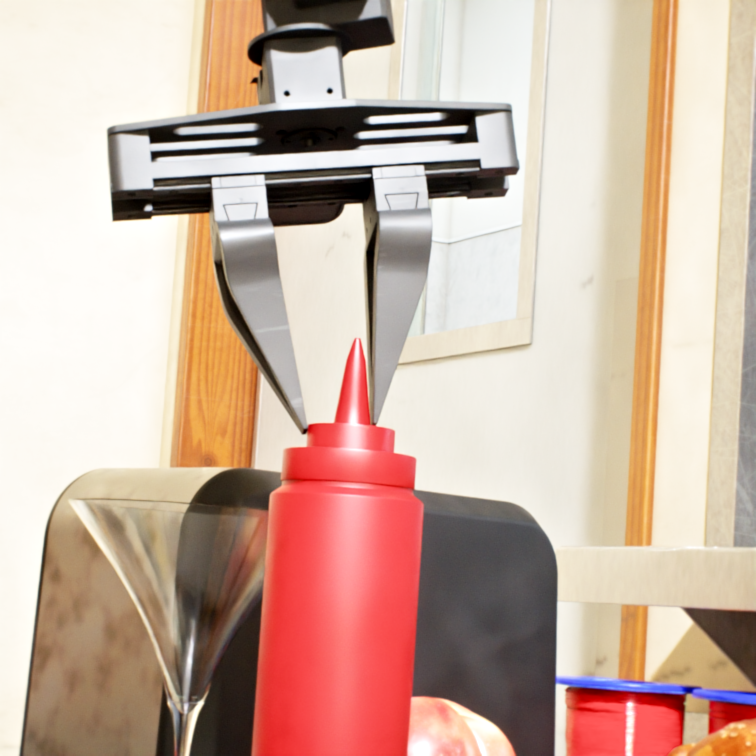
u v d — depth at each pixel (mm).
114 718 987
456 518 1086
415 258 739
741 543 1425
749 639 1324
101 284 2370
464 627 1084
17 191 2330
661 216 1538
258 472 1004
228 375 2355
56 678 1024
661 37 1560
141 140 742
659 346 1529
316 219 867
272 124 750
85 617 1016
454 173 757
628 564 1278
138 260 2393
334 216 867
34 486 2317
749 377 1437
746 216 1447
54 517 1049
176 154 770
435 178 777
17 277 2324
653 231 1542
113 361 2371
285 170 746
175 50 2432
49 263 2342
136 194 743
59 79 2362
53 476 2328
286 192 769
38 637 1040
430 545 1070
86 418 2351
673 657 1476
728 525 1430
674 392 1510
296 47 764
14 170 2330
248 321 732
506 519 1116
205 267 2350
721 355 1458
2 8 2336
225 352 2355
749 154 1451
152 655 975
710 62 1515
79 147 2368
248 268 731
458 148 755
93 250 2368
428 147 754
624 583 1279
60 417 2337
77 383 2349
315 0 758
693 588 1217
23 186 2334
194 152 770
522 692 1113
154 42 2420
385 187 746
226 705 962
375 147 790
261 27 2403
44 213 2343
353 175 751
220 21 2379
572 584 1331
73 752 1005
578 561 1327
